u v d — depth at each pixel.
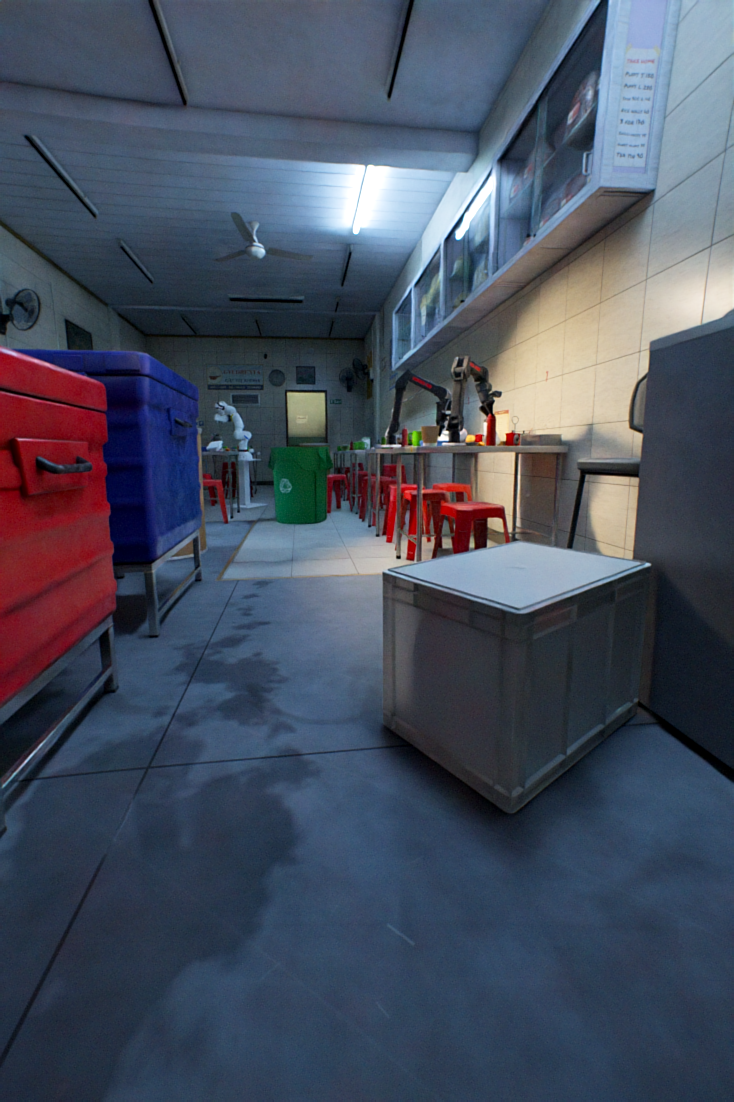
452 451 2.466
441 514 2.359
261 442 10.354
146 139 3.538
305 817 0.889
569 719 1.011
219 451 4.933
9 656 0.840
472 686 0.941
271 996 0.605
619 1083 0.535
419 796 0.942
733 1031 0.584
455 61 3.061
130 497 1.673
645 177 1.909
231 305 7.896
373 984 0.616
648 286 1.963
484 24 2.826
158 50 2.987
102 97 3.349
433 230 4.967
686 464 1.067
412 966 0.636
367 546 3.504
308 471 4.549
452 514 2.248
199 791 0.960
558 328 2.644
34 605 0.931
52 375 0.984
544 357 2.804
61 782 0.993
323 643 1.716
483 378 2.533
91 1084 0.538
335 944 0.663
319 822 0.877
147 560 1.720
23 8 2.777
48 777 1.009
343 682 1.420
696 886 0.755
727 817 0.893
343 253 5.879
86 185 4.391
